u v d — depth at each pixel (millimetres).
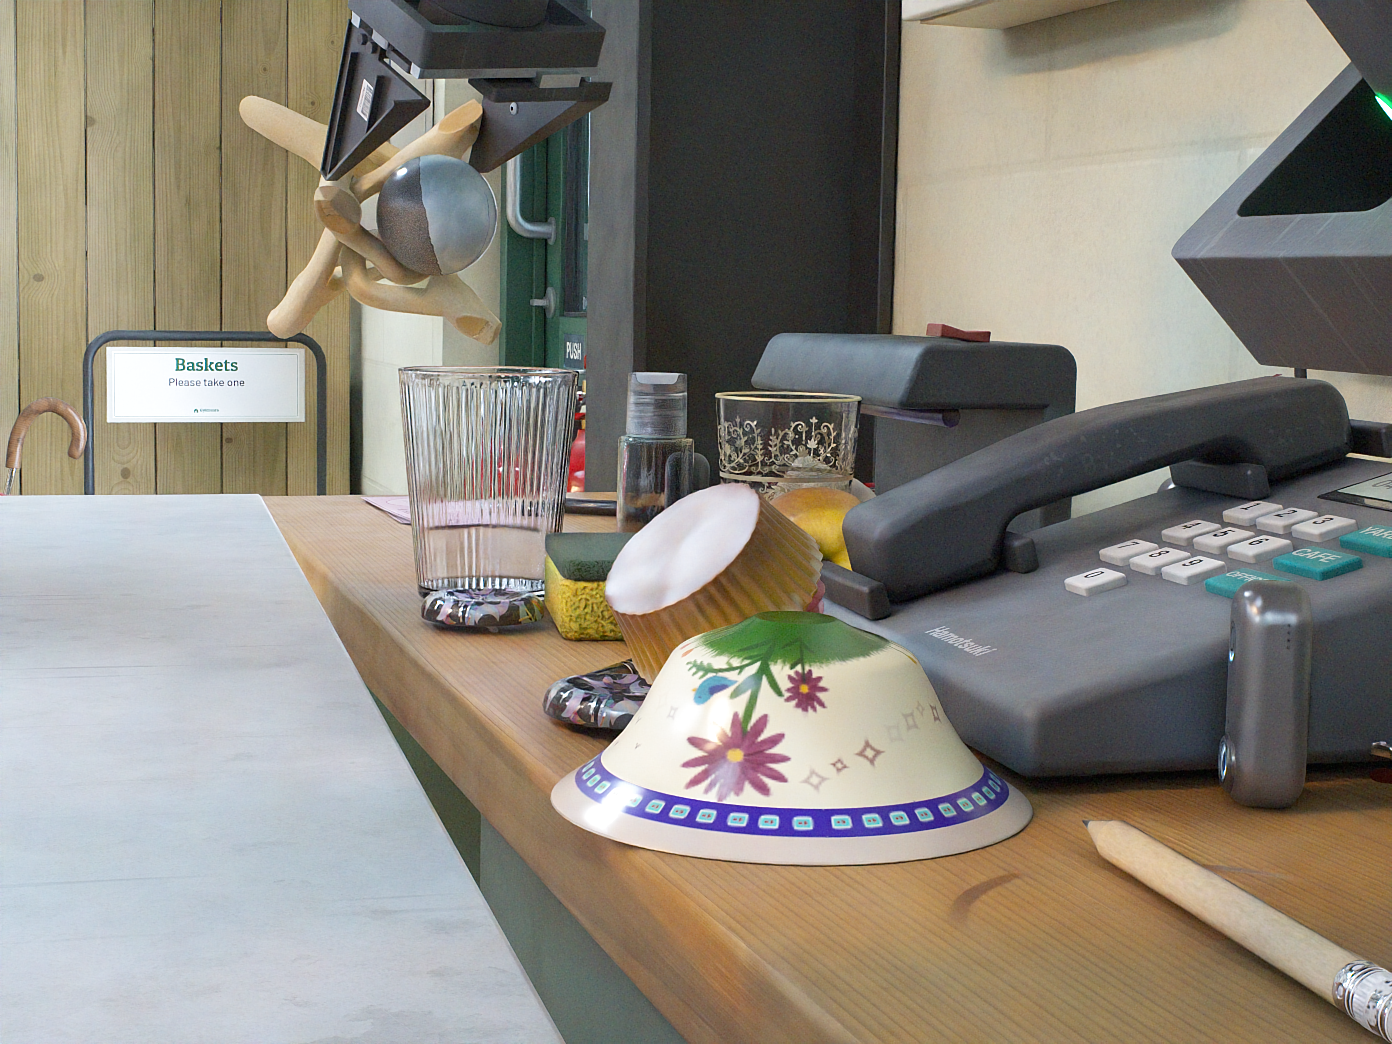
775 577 587
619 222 1519
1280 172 243
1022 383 997
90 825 361
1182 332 1176
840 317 1607
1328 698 578
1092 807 549
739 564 581
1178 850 507
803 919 445
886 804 503
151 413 3499
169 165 3726
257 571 689
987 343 995
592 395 1597
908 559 694
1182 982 407
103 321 3720
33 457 3708
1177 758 568
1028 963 418
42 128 3647
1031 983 405
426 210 981
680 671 531
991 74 1398
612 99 1531
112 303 3722
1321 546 637
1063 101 1303
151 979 281
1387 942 435
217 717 454
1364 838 521
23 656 523
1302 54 1060
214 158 3751
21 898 317
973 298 1431
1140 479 1223
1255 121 1102
